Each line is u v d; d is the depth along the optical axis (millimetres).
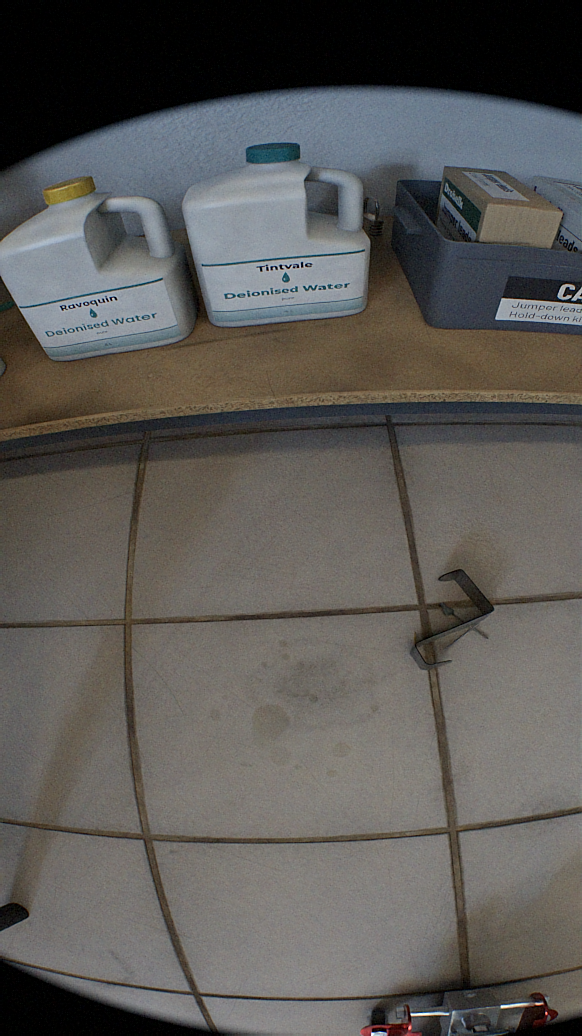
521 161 556
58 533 616
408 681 554
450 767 515
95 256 358
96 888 430
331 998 373
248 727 528
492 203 368
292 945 412
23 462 663
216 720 530
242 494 643
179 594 588
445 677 557
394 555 614
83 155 448
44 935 383
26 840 449
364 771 512
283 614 584
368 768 513
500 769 514
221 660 558
